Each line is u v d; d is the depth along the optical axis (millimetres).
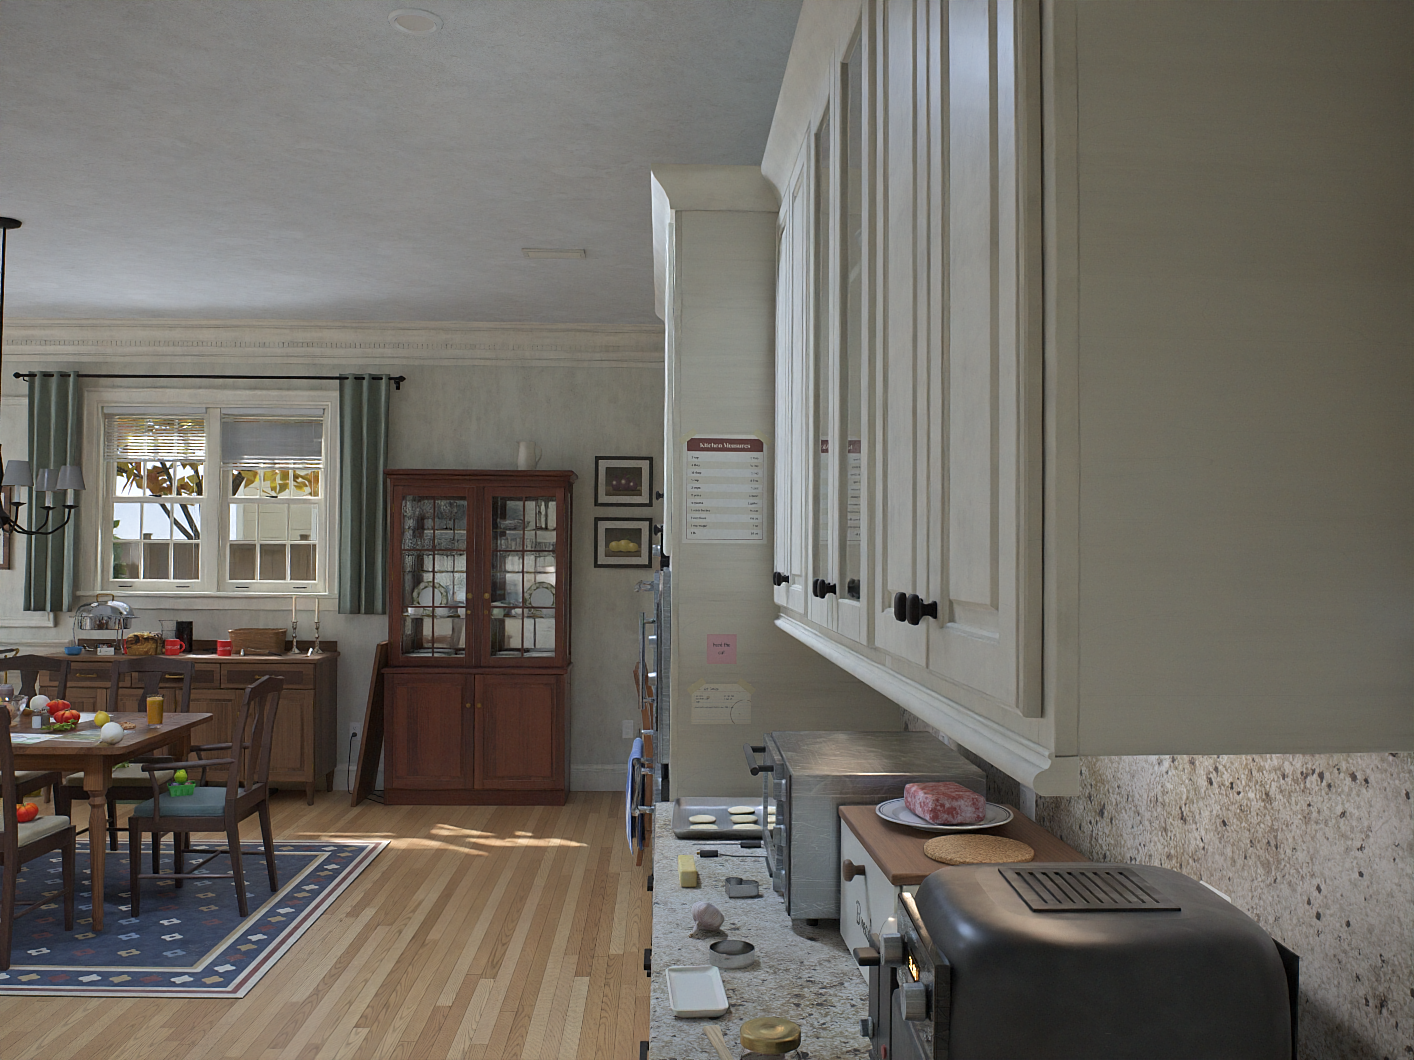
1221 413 893
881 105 1501
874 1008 1380
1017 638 914
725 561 2952
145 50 3275
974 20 1049
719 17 3085
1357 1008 988
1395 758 945
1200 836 1295
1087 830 1645
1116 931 947
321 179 4456
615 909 4987
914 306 1312
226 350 7413
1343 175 902
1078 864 1147
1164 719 886
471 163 4274
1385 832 956
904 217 1359
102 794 4560
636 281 6145
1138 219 892
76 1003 3824
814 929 1934
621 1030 3707
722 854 2399
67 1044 3499
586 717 7510
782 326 2770
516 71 3444
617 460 7539
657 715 3024
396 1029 3686
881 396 1491
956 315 1114
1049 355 901
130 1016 3731
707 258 2965
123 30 3144
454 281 6162
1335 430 897
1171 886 1067
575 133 3962
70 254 5574
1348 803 1010
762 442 2962
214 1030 3641
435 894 5170
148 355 7394
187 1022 3698
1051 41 895
